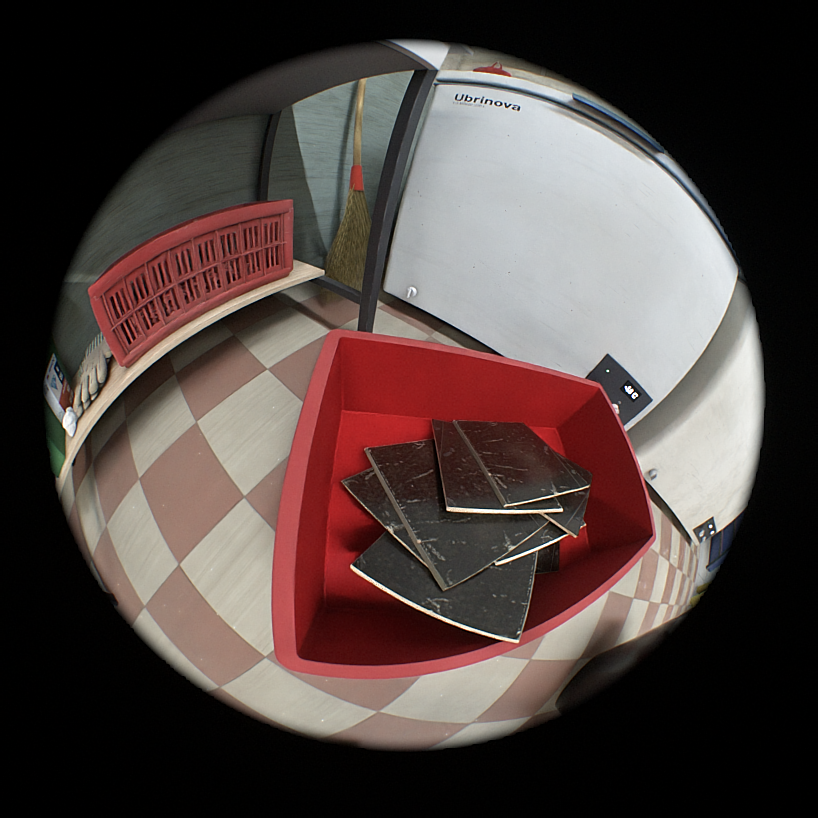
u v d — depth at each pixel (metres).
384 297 0.744
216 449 0.302
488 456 0.329
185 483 0.242
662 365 0.280
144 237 0.149
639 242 0.189
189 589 0.130
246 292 0.327
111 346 0.111
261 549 0.231
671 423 0.293
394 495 0.251
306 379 0.447
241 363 0.432
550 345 0.467
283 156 0.303
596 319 0.358
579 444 0.417
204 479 0.262
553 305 0.408
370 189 0.648
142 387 0.302
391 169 0.207
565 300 0.384
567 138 0.123
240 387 0.395
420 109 0.120
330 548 0.258
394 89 0.219
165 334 0.214
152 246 0.109
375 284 0.370
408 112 0.122
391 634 0.134
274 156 0.283
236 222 0.212
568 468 0.302
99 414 0.101
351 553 0.260
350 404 0.397
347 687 0.101
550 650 0.146
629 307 0.288
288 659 0.059
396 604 0.220
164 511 0.192
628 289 0.269
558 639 0.162
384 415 0.423
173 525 0.187
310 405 0.208
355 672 0.065
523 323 0.479
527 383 0.364
